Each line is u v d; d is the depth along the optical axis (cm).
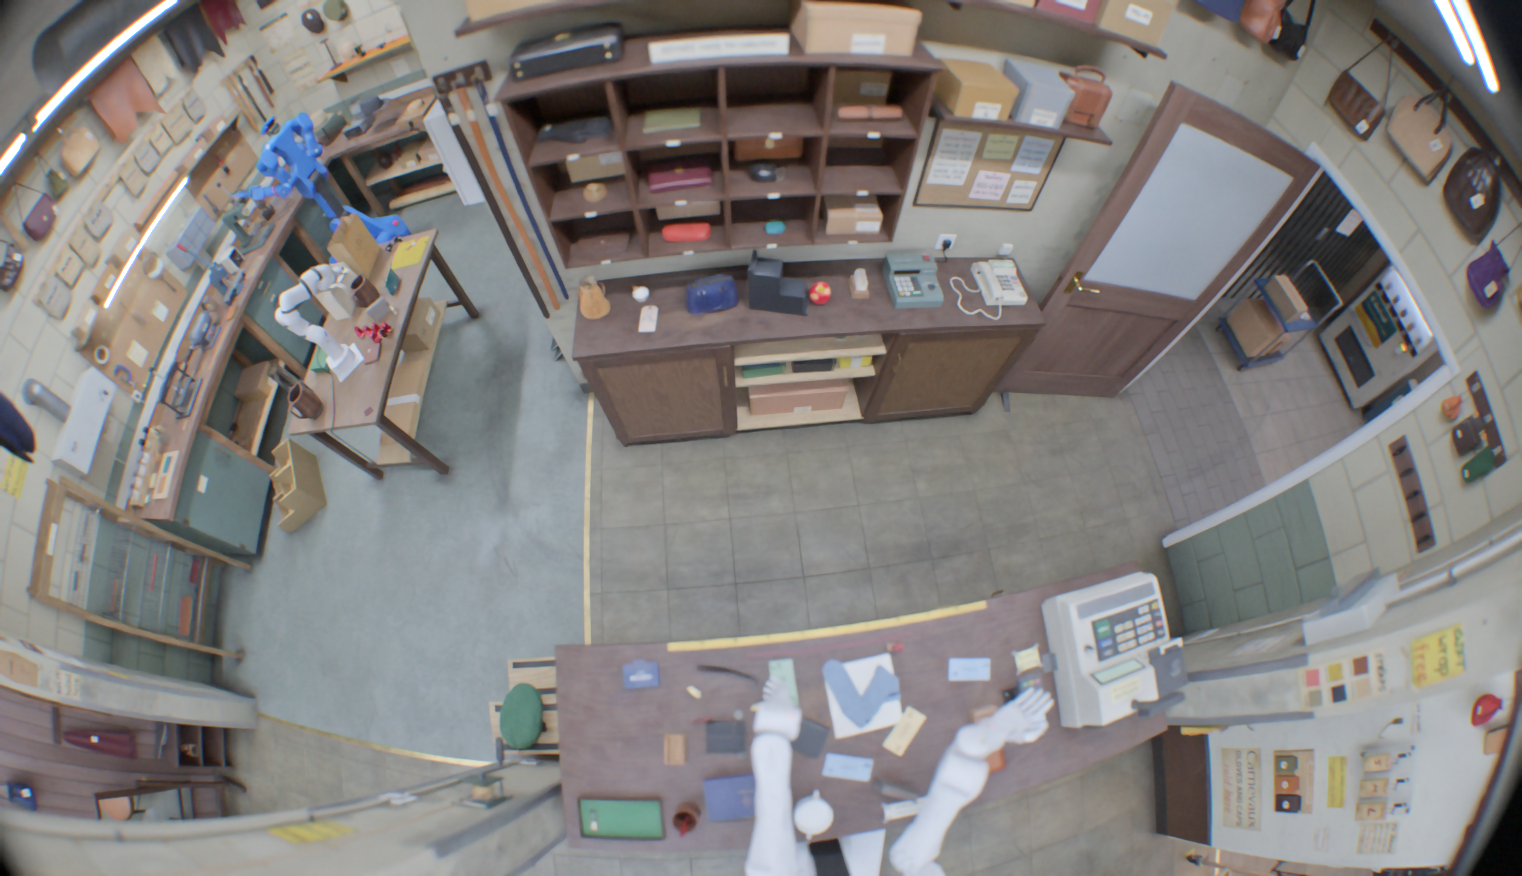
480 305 321.7
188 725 154.8
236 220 228.4
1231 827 108.6
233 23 173.6
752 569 240.8
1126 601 124.7
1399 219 63.3
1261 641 111.1
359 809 77.5
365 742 194.2
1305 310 219.3
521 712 167.6
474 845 80.6
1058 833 169.8
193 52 147.8
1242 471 250.8
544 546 246.9
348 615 226.2
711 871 175.1
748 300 199.8
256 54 220.7
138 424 169.5
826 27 99.6
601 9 106.6
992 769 118.9
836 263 208.6
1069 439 266.9
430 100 307.3
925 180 170.6
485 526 251.6
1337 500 113.4
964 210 185.8
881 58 105.5
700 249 164.5
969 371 228.1
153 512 160.2
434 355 304.1
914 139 129.5
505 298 323.3
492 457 269.8
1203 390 280.9
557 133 126.1
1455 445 47.8
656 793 120.9
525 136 121.2
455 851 73.0
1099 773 181.5
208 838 33.5
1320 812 63.7
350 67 258.1
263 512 248.8
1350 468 106.6
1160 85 119.5
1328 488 119.0
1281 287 227.7
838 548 244.3
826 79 112.8
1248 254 151.6
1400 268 68.7
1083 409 275.7
